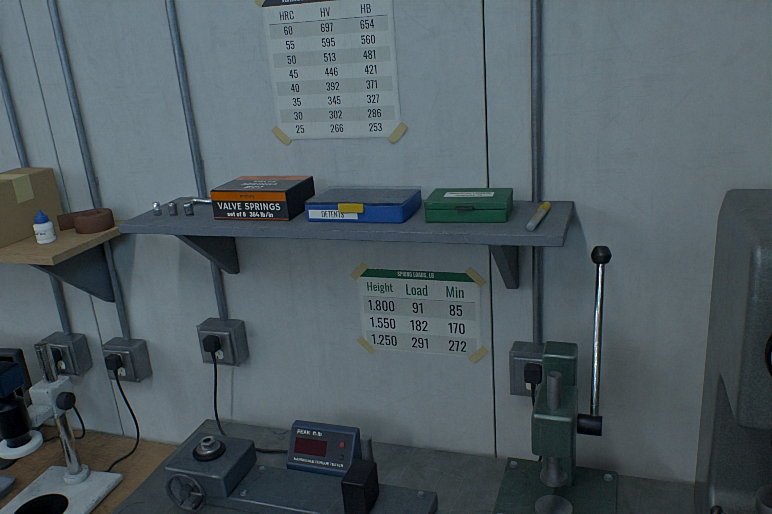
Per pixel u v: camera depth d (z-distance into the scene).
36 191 1.620
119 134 1.613
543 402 1.206
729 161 1.209
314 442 1.537
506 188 1.287
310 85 1.414
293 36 1.389
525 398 1.502
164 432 1.907
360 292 1.544
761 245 0.856
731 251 1.012
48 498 1.662
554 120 1.282
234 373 1.750
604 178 1.288
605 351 1.404
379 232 1.230
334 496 1.424
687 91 1.192
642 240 1.304
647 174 1.261
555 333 1.427
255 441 1.689
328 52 1.377
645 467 1.464
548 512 1.250
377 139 1.408
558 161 1.305
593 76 1.234
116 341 1.805
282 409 1.739
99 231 1.598
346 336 1.599
